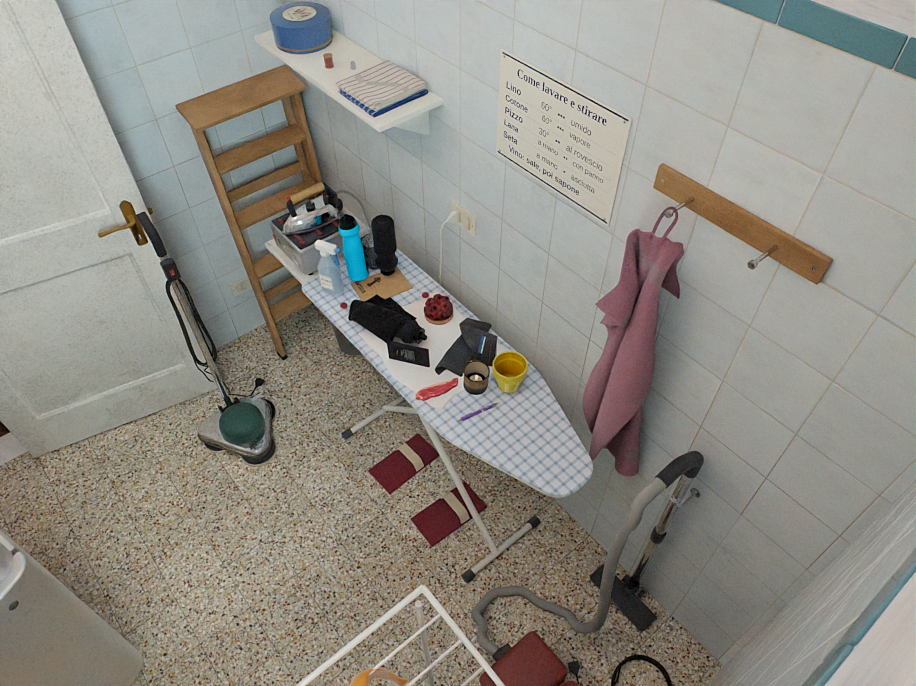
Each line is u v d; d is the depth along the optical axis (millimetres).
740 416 1666
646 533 2314
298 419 3044
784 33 1128
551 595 2518
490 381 2065
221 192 2635
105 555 2643
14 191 2134
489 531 2685
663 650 2388
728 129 1300
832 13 1052
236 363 3259
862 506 1502
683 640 2408
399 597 2521
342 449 2939
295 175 3001
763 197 1313
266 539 2677
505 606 2495
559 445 1914
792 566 1793
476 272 2344
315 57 2157
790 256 1311
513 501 2768
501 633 2433
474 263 2324
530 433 1942
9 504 2791
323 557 2626
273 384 3174
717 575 2097
